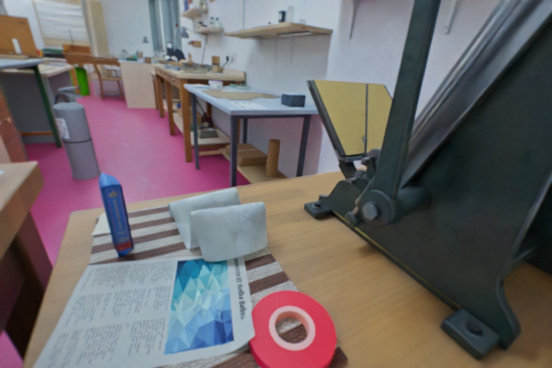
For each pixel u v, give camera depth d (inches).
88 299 11.45
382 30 46.39
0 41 135.96
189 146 103.47
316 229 18.28
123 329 10.35
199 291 12.34
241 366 9.48
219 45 124.57
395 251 15.33
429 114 10.97
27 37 140.03
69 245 14.75
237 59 107.35
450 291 12.76
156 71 158.63
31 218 15.53
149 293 12.00
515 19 8.75
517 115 9.60
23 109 104.98
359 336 11.15
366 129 18.69
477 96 10.01
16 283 13.70
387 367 10.06
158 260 13.97
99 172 88.44
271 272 13.88
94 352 9.48
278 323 11.18
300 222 18.93
